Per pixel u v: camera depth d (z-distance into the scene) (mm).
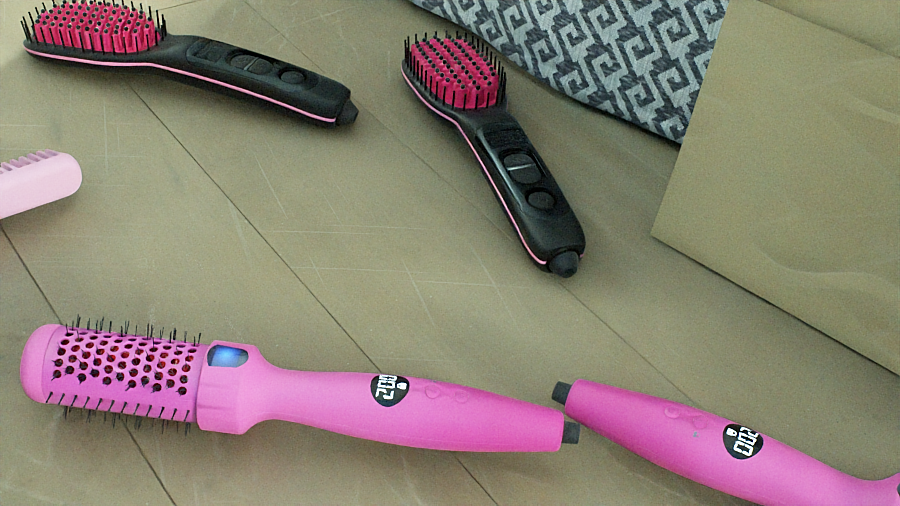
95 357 606
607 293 741
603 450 638
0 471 604
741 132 724
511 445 602
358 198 803
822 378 692
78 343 610
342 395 602
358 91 910
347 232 773
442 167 837
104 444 622
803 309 725
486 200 810
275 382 608
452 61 876
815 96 686
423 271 747
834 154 687
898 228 674
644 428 601
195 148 838
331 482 611
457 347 695
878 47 659
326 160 836
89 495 595
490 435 598
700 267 766
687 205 763
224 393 597
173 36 894
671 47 831
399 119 883
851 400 679
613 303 733
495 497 609
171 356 607
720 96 727
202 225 771
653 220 803
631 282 750
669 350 703
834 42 670
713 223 753
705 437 591
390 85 920
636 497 614
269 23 987
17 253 740
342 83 918
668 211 773
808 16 681
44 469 607
